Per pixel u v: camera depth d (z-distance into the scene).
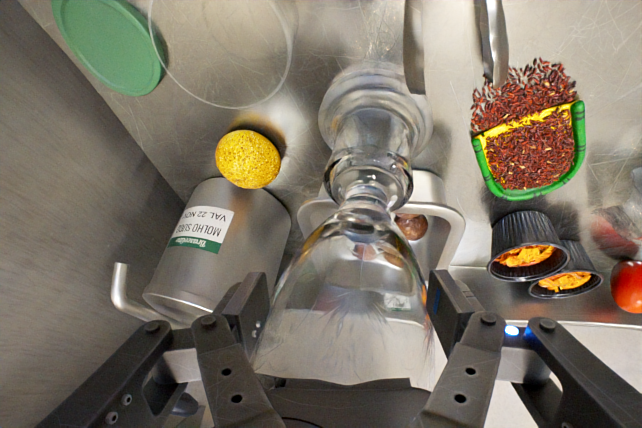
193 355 0.083
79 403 0.054
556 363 0.063
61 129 0.267
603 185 0.252
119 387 0.059
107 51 0.217
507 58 0.159
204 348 0.076
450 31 0.176
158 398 0.078
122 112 0.288
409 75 0.186
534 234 0.280
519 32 0.164
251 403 0.053
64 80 0.265
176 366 0.082
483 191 0.301
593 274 0.323
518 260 0.312
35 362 0.250
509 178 0.264
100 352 0.319
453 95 0.217
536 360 0.074
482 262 0.425
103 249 0.330
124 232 0.365
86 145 0.298
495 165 0.257
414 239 0.339
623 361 0.333
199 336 0.081
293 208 0.392
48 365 0.260
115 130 0.336
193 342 0.086
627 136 0.204
